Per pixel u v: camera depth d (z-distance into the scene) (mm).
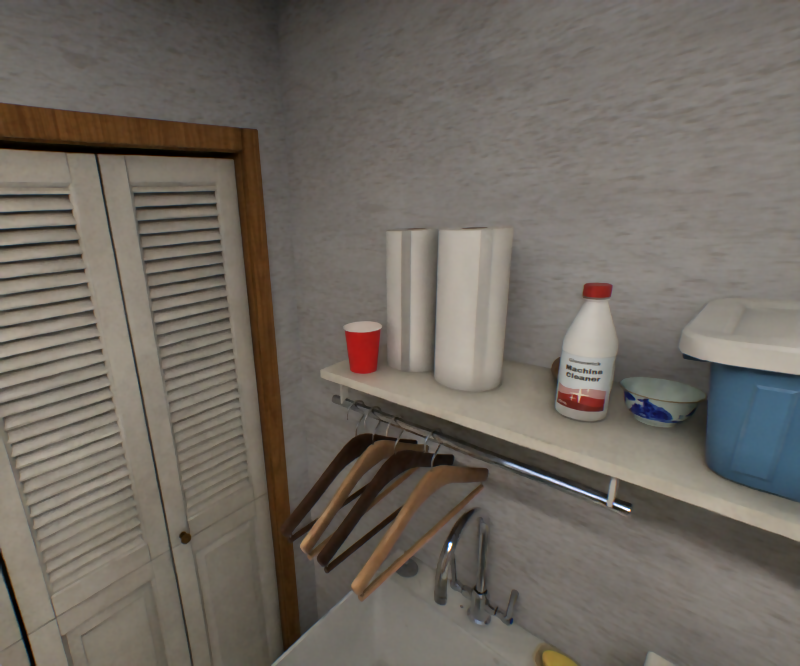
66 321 939
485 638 978
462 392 737
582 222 719
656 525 750
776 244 573
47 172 858
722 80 574
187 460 1221
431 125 876
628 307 701
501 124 777
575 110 691
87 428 1006
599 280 721
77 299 952
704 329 464
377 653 1227
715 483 473
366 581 666
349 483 805
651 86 622
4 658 975
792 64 535
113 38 878
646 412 580
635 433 576
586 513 832
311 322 1320
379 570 1183
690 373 664
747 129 568
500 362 735
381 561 684
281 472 1426
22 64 788
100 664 1140
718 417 466
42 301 896
